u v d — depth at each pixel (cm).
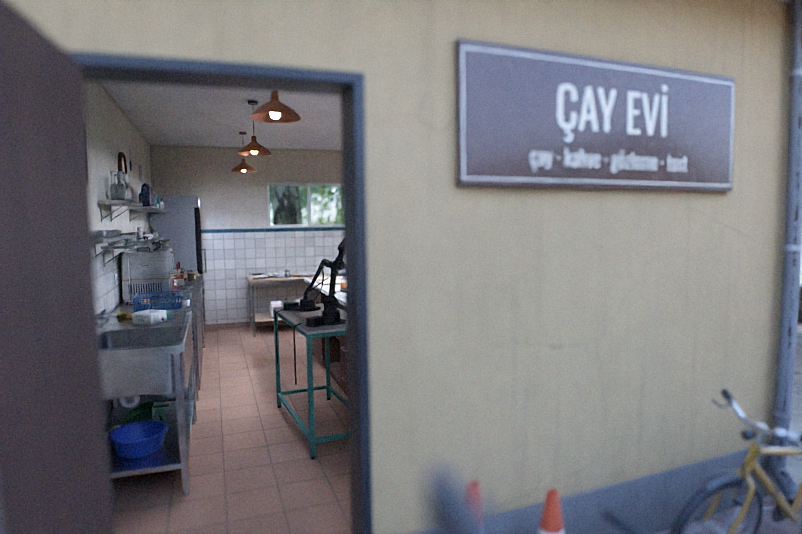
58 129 130.8
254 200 765.3
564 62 206.7
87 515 139.8
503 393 212.9
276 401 451.2
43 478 113.5
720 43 240.4
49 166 124.6
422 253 195.1
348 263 198.9
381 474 196.7
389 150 187.2
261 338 701.0
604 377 231.2
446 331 201.3
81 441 138.9
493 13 197.3
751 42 247.9
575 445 228.6
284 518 269.8
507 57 197.4
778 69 256.3
